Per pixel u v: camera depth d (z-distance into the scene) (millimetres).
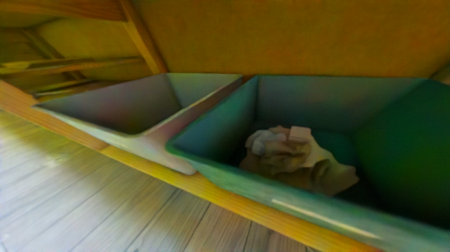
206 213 412
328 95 428
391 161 312
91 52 820
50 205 467
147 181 526
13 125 1058
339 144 474
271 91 494
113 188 509
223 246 342
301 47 405
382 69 377
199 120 207
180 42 540
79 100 400
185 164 329
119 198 473
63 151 727
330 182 352
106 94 455
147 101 599
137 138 179
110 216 423
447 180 213
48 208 458
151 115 638
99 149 534
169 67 680
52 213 442
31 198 495
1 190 534
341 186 341
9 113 1303
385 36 324
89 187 520
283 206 215
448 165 218
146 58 623
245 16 393
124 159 484
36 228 406
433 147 246
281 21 372
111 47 716
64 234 388
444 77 318
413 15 285
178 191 481
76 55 912
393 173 297
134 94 539
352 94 399
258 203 323
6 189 537
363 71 397
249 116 530
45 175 587
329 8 320
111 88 463
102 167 606
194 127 197
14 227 413
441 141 239
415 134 285
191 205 436
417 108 302
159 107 666
